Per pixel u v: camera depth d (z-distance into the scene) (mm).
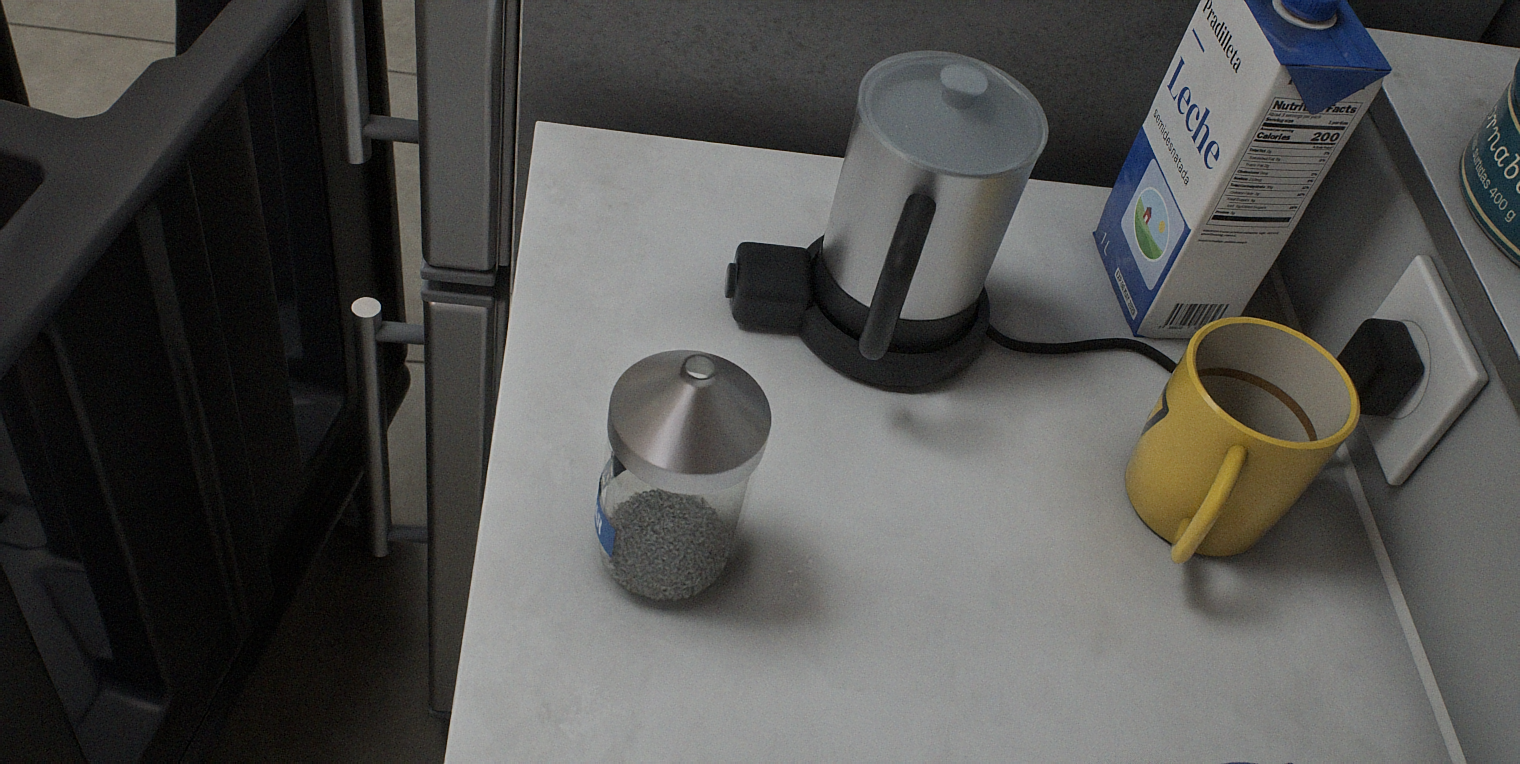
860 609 654
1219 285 781
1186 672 662
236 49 1009
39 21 2164
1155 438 690
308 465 1368
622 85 868
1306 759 642
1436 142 738
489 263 981
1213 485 635
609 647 619
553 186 811
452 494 1176
